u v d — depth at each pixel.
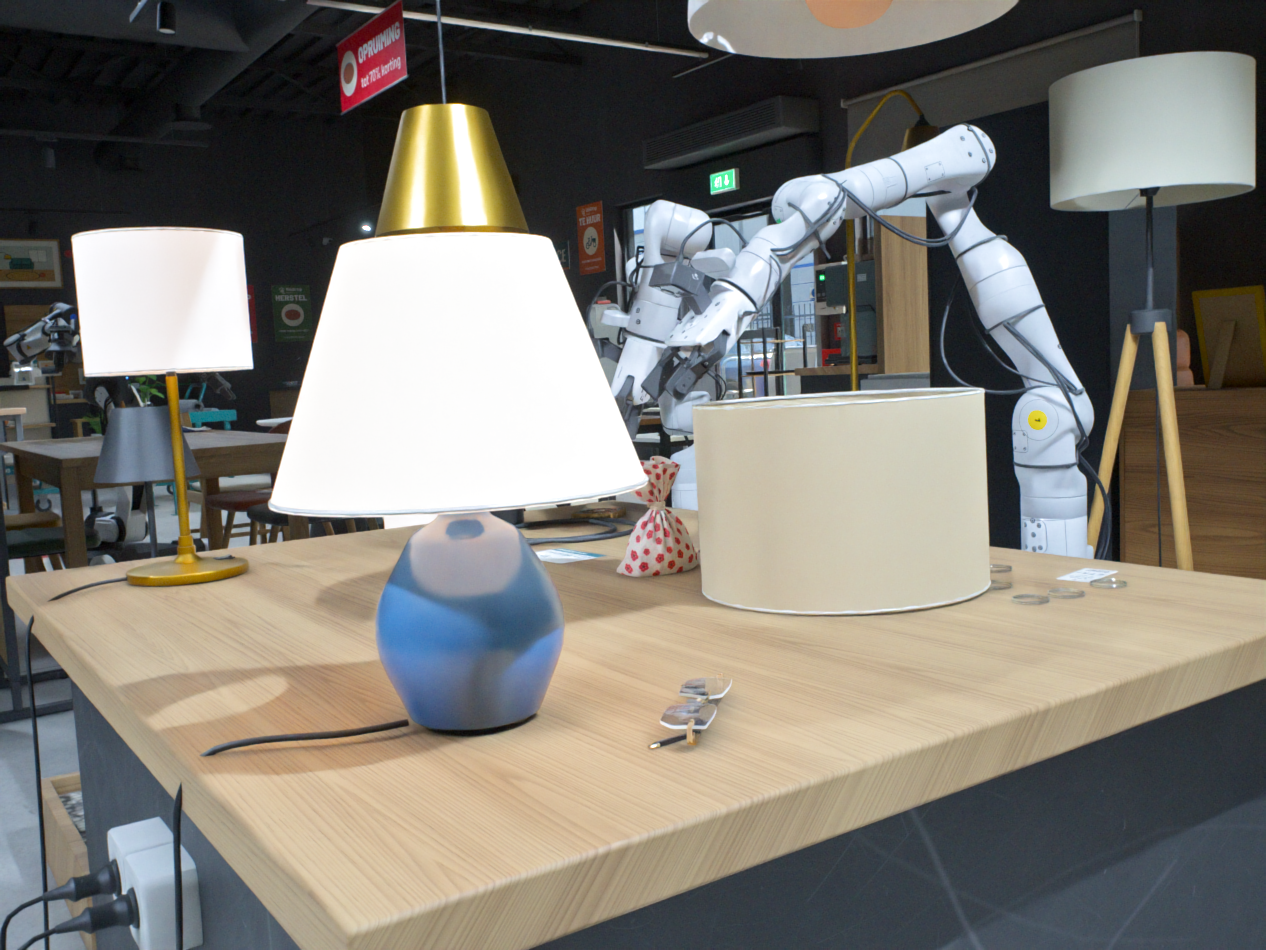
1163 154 2.182
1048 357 1.725
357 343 0.723
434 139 1.581
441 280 0.720
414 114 1.599
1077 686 0.833
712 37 1.077
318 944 0.556
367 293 0.729
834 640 1.003
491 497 0.692
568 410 0.734
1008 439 4.248
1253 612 1.030
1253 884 1.085
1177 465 2.323
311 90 14.696
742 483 1.126
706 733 0.769
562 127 12.517
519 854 0.591
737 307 1.537
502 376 0.714
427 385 0.704
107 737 1.376
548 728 0.797
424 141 1.583
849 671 0.903
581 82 12.129
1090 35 7.291
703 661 0.955
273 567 1.553
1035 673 0.872
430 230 1.757
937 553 1.099
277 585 1.413
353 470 0.702
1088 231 3.900
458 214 1.563
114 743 1.339
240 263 1.477
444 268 0.722
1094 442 3.957
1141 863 0.978
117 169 13.438
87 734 1.504
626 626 1.097
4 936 1.061
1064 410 1.653
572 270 12.625
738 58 10.065
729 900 0.722
